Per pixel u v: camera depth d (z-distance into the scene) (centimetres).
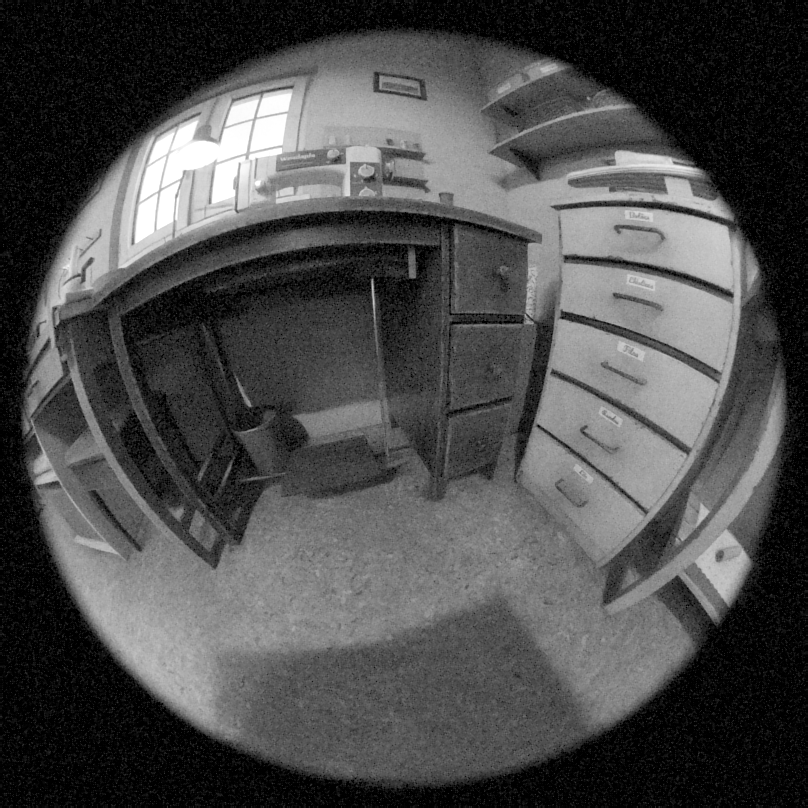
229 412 73.4
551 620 29.6
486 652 27.0
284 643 27.5
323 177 32.1
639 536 39.2
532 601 35.6
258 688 14.3
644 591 17.4
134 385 22.6
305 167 26.9
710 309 8.9
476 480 74.3
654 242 14.3
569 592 34.4
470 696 17.7
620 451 32.7
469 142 53.0
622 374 28.2
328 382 91.0
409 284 51.2
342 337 84.6
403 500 68.6
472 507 64.4
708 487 21.0
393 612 38.0
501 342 45.9
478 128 47.8
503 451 86.6
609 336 31.3
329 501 68.2
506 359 48.6
